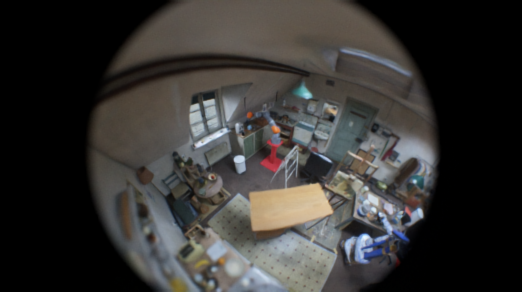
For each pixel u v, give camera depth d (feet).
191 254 2.211
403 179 5.517
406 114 4.481
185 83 2.676
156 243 1.619
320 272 3.648
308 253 4.663
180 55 1.664
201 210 5.954
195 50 1.597
